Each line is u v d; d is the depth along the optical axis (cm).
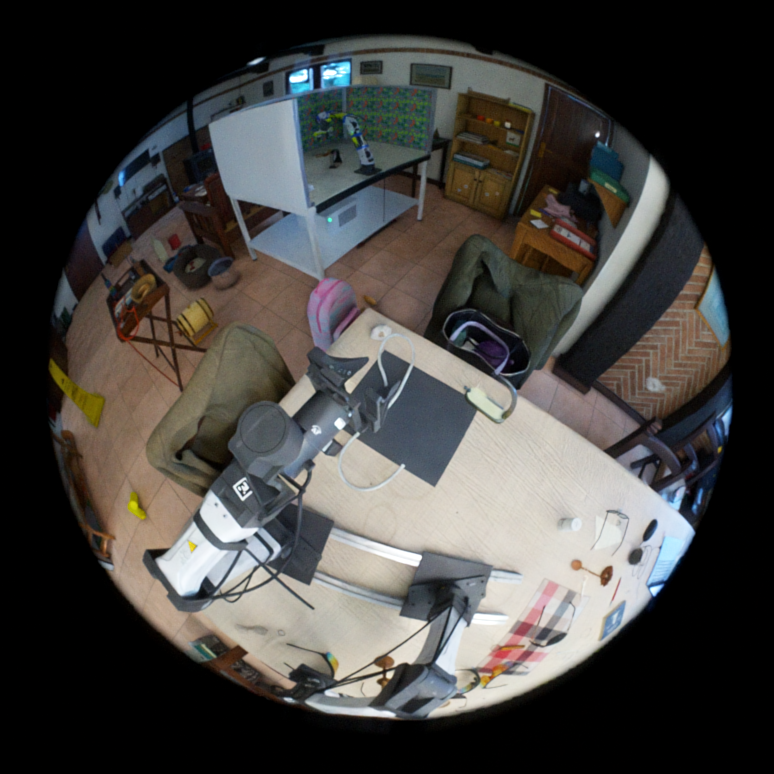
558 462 74.9
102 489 118.9
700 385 92.1
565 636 41.4
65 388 99.1
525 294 99.0
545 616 50.9
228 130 99.9
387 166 167.2
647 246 80.1
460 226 256.2
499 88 144.8
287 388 100.6
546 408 165.4
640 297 96.1
